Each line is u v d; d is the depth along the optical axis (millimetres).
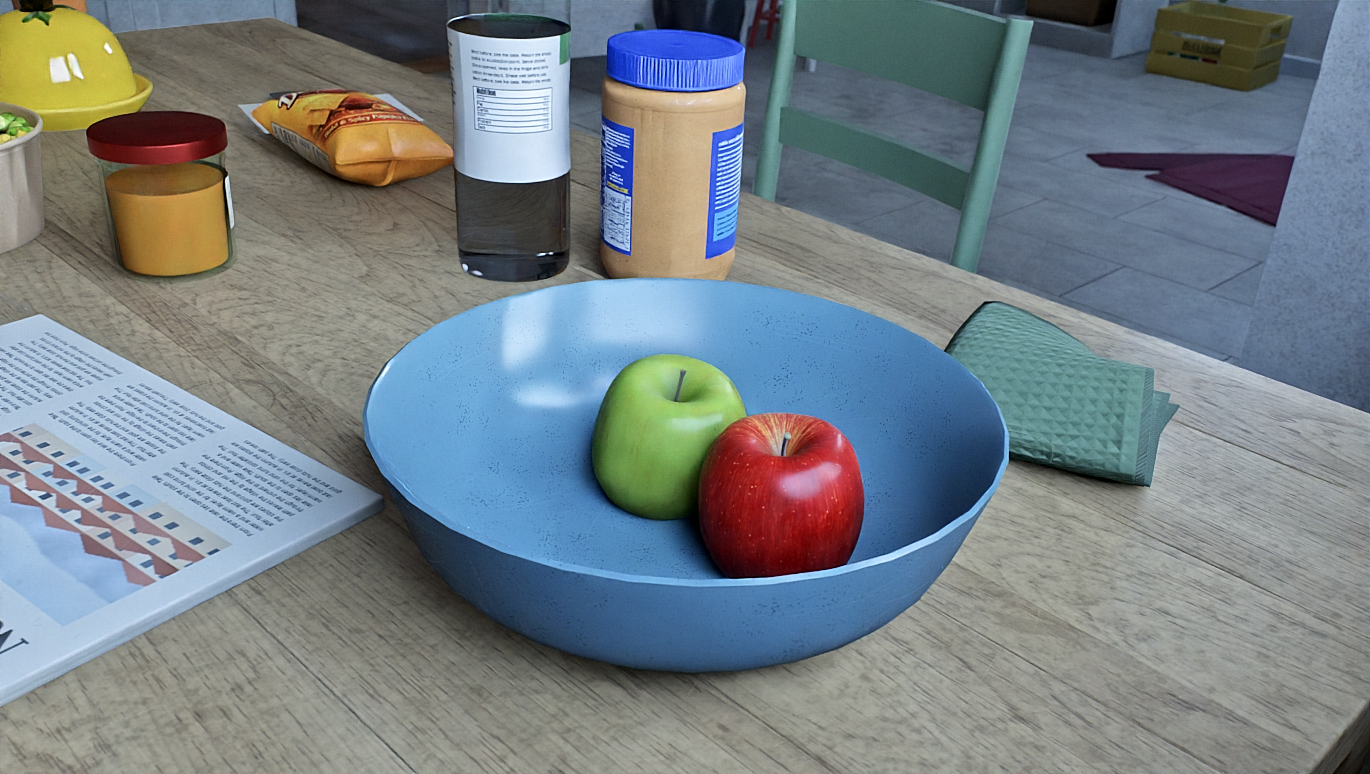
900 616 568
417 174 1046
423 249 933
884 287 916
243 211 981
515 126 828
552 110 837
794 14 1566
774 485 535
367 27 4970
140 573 555
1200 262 3124
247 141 1139
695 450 583
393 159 1012
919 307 886
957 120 4216
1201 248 3214
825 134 1571
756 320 682
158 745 476
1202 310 2850
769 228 1015
